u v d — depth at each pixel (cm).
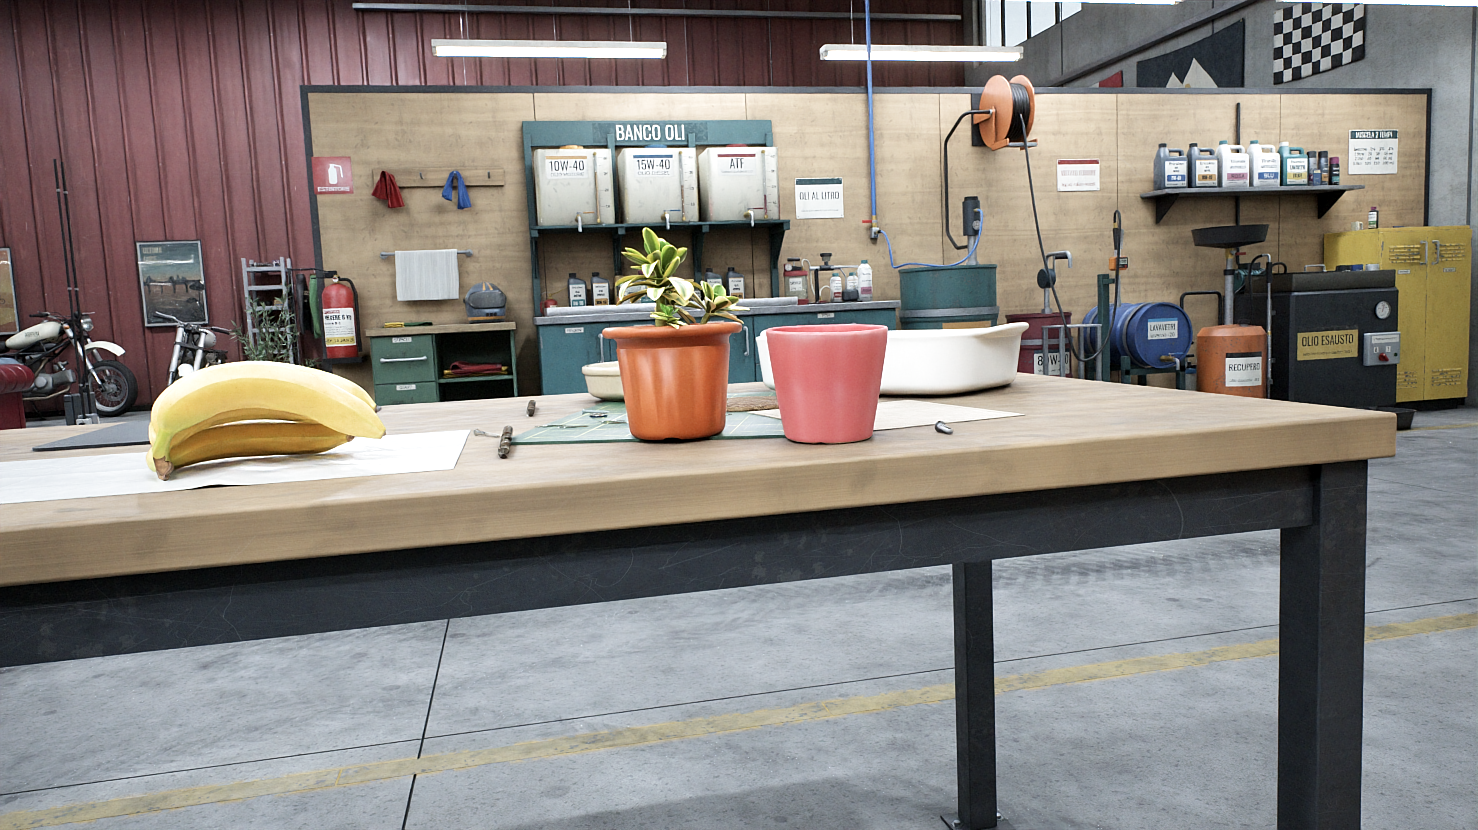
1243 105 650.0
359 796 187.2
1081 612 275.1
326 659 265.2
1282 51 806.0
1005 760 189.6
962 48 691.8
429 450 90.0
